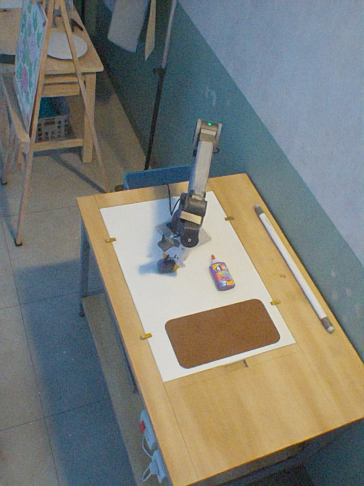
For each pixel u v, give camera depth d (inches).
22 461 80.56
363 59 55.66
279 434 56.68
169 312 64.15
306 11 63.00
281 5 67.45
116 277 66.03
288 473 86.98
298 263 73.35
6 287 99.81
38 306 98.46
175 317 63.85
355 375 63.28
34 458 81.16
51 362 91.78
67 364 92.10
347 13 56.62
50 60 102.61
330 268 67.96
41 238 108.90
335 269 66.99
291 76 68.27
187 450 53.76
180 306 65.02
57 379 90.00
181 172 102.47
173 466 52.45
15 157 99.40
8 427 83.40
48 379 89.70
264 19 71.66
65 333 95.90
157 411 55.80
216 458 53.76
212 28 86.29
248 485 84.53
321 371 62.75
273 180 77.11
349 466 72.32
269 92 73.85
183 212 61.29
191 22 93.19
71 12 115.98
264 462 79.65
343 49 58.23
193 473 52.38
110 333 88.94
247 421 56.96
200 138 63.23
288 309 67.82
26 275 102.38
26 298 99.08
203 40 90.06
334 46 59.52
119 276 66.21
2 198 113.94
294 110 69.04
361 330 64.34
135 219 72.99
